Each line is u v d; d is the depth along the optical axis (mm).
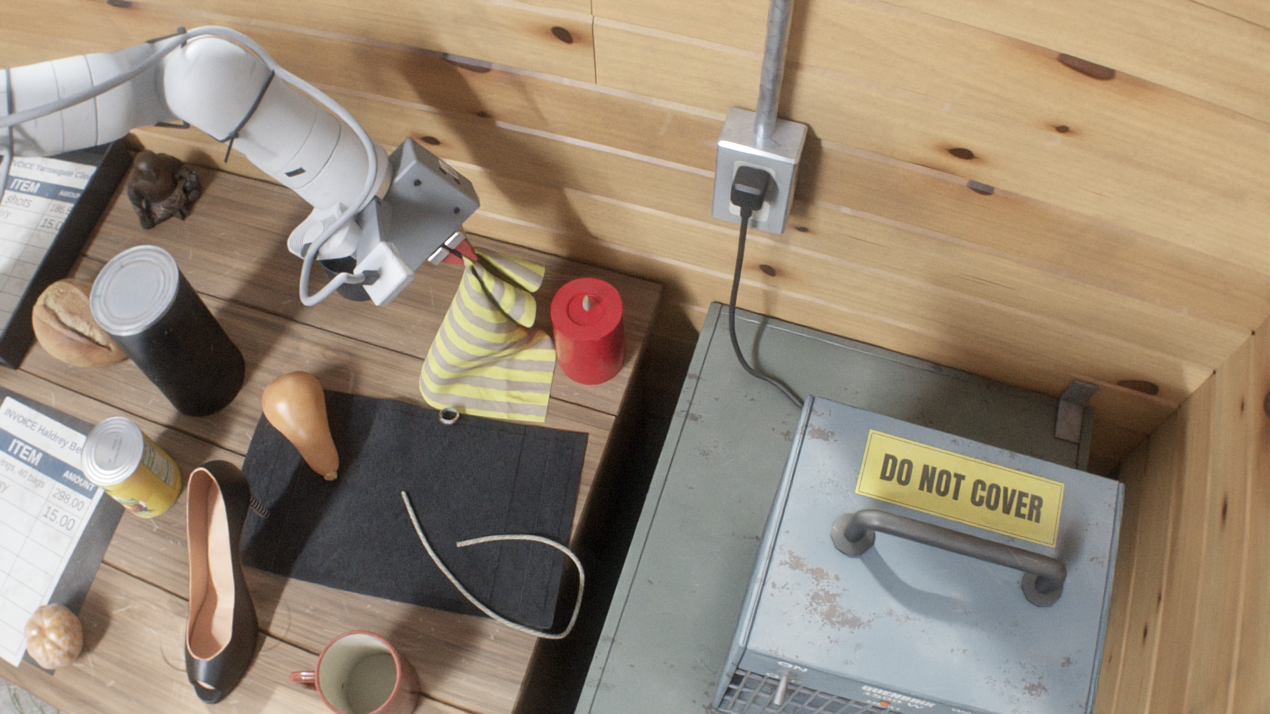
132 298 909
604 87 892
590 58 857
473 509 1021
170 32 988
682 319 1217
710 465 1060
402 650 959
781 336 1129
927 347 1102
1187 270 841
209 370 1014
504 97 940
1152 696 886
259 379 1090
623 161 975
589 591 1376
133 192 1142
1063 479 698
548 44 856
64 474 1033
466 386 1082
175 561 993
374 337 1114
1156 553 990
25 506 1014
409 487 1031
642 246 1102
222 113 694
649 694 953
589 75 877
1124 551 1087
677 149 934
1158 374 998
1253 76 632
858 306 1074
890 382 1104
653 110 894
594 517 1240
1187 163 732
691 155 935
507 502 1025
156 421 1067
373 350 1107
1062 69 699
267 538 1003
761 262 1058
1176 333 926
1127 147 743
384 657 949
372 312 1129
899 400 1095
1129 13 631
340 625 968
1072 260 888
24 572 979
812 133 857
